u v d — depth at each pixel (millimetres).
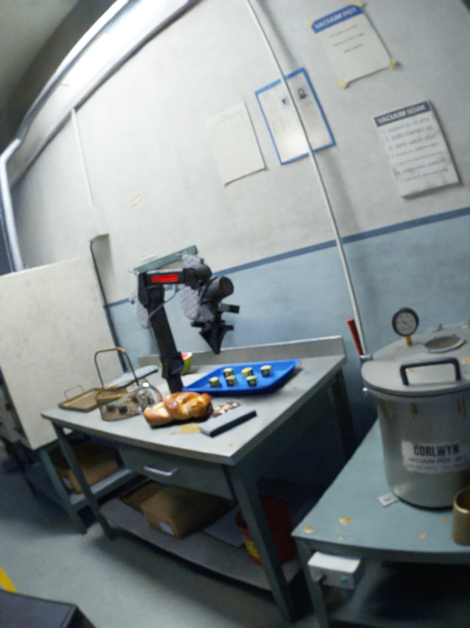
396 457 732
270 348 1498
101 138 1917
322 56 1073
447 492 631
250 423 957
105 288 2206
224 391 1232
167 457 1008
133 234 1920
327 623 793
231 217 1509
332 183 1208
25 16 1710
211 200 1550
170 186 1675
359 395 1340
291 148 1261
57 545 1657
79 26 1843
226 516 1422
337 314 1325
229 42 1273
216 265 1621
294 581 1147
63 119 2091
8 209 2210
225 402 1175
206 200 1566
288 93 1170
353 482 909
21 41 1980
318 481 1558
